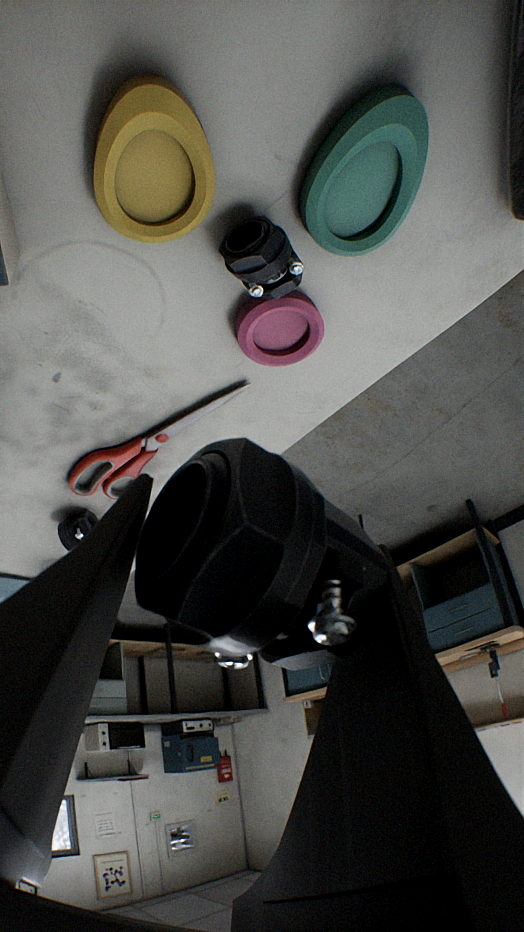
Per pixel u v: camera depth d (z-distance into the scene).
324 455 1.882
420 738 0.058
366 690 0.080
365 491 2.198
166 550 0.091
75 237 0.199
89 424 0.361
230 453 0.073
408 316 0.264
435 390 1.475
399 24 0.146
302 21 0.142
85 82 0.146
